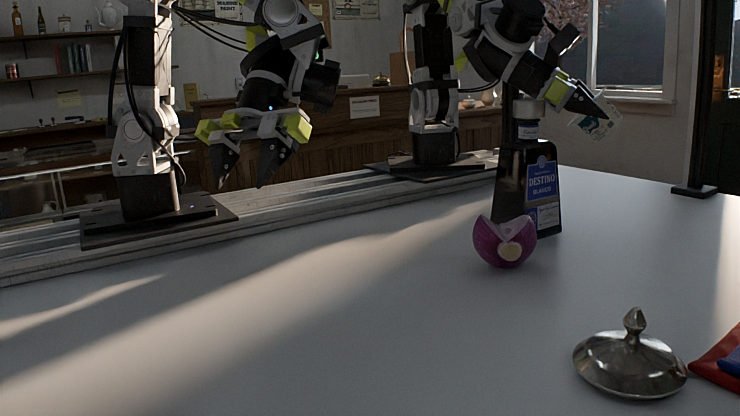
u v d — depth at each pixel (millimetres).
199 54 4432
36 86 3777
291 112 586
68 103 3933
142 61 623
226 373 374
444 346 398
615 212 723
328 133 2063
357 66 5324
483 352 385
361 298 493
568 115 3770
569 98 622
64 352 406
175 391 352
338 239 672
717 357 339
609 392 320
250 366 382
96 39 3949
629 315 329
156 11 613
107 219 660
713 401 300
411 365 374
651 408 302
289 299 498
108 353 405
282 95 626
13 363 388
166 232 626
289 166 2033
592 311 436
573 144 3780
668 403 304
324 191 836
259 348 408
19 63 3674
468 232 673
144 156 676
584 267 534
